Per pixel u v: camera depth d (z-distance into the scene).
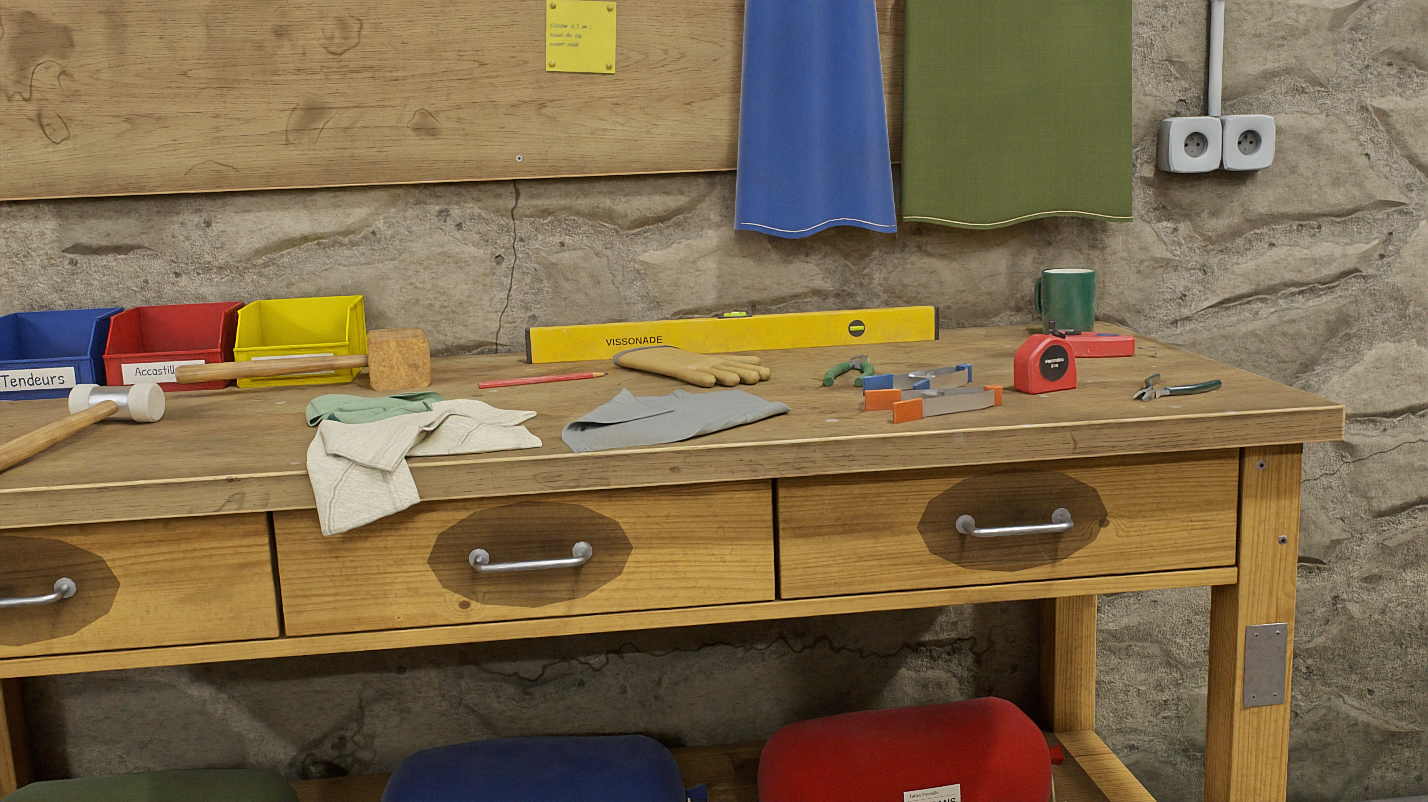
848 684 2.286
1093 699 2.253
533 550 1.489
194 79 1.962
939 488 1.529
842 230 2.135
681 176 2.090
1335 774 2.428
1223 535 1.580
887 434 1.475
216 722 2.173
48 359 1.857
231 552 1.451
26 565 1.429
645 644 2.231
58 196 1.972
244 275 2.044
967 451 1.488
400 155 2.016
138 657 1.461
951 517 1.537
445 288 2.082
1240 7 2.140
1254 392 1.616
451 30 1.990
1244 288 2.231
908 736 1.904
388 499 1.396
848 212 2.045
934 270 2.165
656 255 2.109
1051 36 2.030
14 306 2.015
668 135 2.055
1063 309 2.040
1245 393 1.612
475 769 1.852
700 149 2.065
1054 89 2.042
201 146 1.981
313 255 2.050
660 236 2.104
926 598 1.553
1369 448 2.312
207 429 1.631
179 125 1.972
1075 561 1.565
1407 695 2.414
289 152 1.997
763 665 2.262
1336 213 2.224
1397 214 2.236
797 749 1.882
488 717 2.224
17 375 1.857
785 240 2.128
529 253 2.086
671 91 2.043
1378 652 2.390
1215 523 1.576
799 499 1.513
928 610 2.277
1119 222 2.185
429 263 2.072
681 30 2.028
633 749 1.890
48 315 2.008
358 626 1.483
